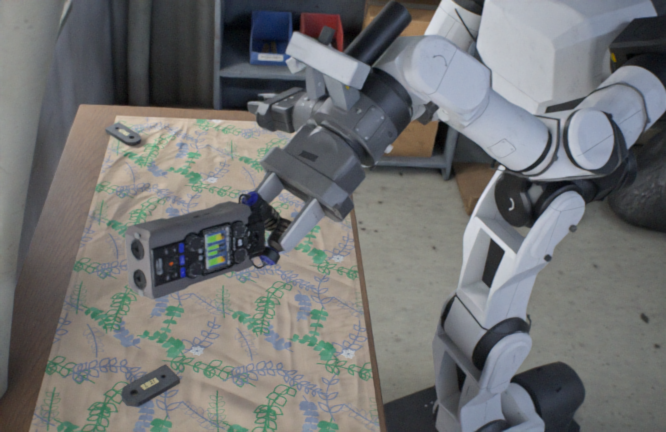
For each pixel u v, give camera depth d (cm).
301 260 158.3
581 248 314.6
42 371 130.8
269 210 92.4
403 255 301.7
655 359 269.5
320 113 93.0
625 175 165.4
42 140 241.1
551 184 156.9
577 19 127.9
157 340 138.3
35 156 233.6
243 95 358.4
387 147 94.3
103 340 137.1
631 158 165.5
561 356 267.0
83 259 152.9
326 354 139.2
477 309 172.7
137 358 134.7
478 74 95.3
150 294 80.3
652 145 324.7
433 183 341.2
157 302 145.6
